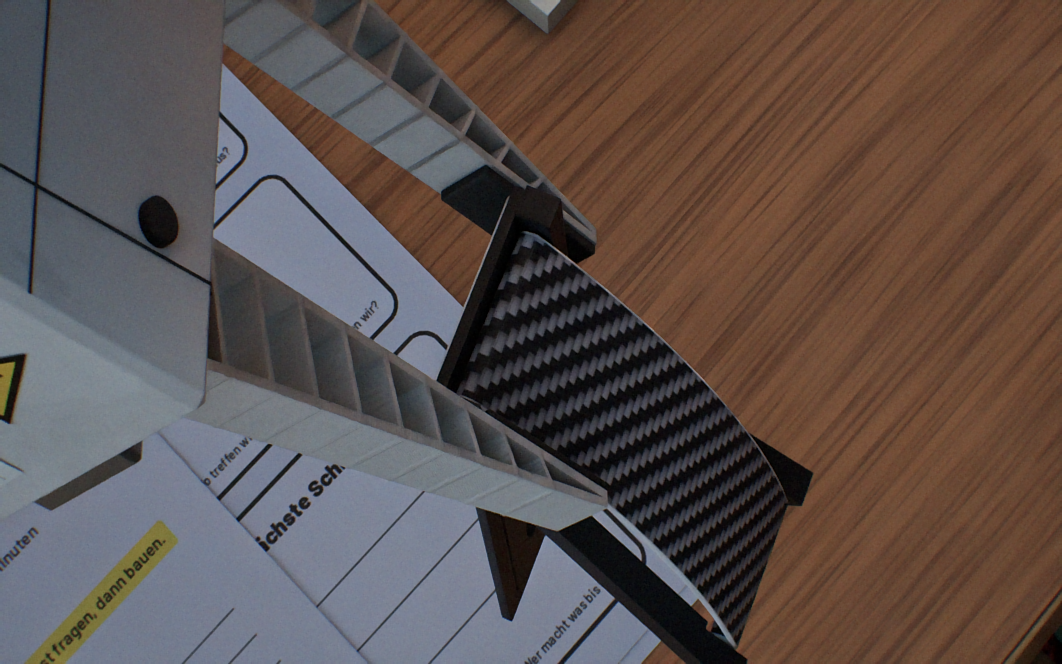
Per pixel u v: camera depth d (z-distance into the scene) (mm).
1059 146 737
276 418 348
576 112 746
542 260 407
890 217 728
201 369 294
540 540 500
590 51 755
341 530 687
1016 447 695
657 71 751
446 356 399
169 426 702
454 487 384
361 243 727
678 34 757
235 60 756
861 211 729
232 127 745
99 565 683
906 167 735
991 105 744
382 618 676
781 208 730
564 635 672
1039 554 680
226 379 333
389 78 390
